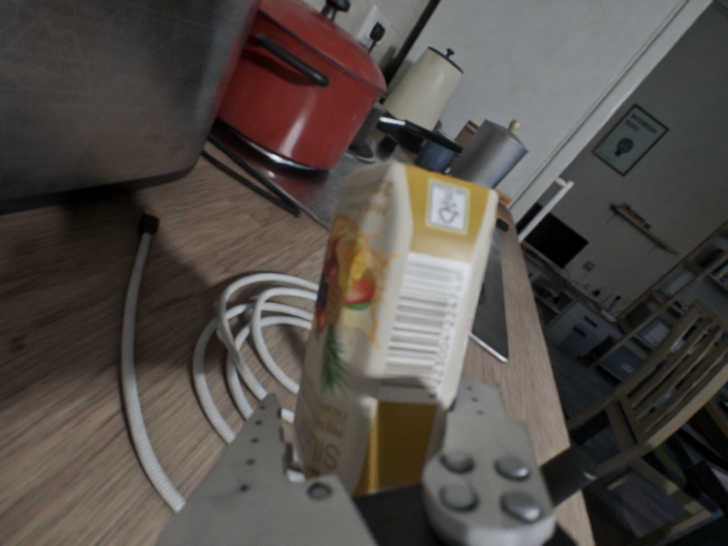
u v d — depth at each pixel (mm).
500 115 1266
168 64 223
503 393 359
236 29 257
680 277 3434
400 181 101
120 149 233
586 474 149
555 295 3761
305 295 296
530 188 1311
